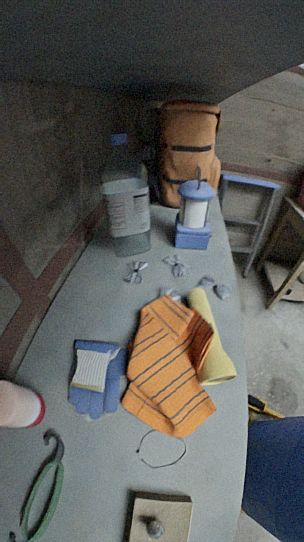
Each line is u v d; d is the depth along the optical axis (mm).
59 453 185
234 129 900
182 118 424
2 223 253
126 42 119
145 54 162
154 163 783
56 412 242
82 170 469
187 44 125
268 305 1356
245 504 336
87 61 163
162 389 254
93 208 584
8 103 175
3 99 162
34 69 137
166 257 477
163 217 642
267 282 1590
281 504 202
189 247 510
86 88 352
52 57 119
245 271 1578
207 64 192
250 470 412
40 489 148
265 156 977
